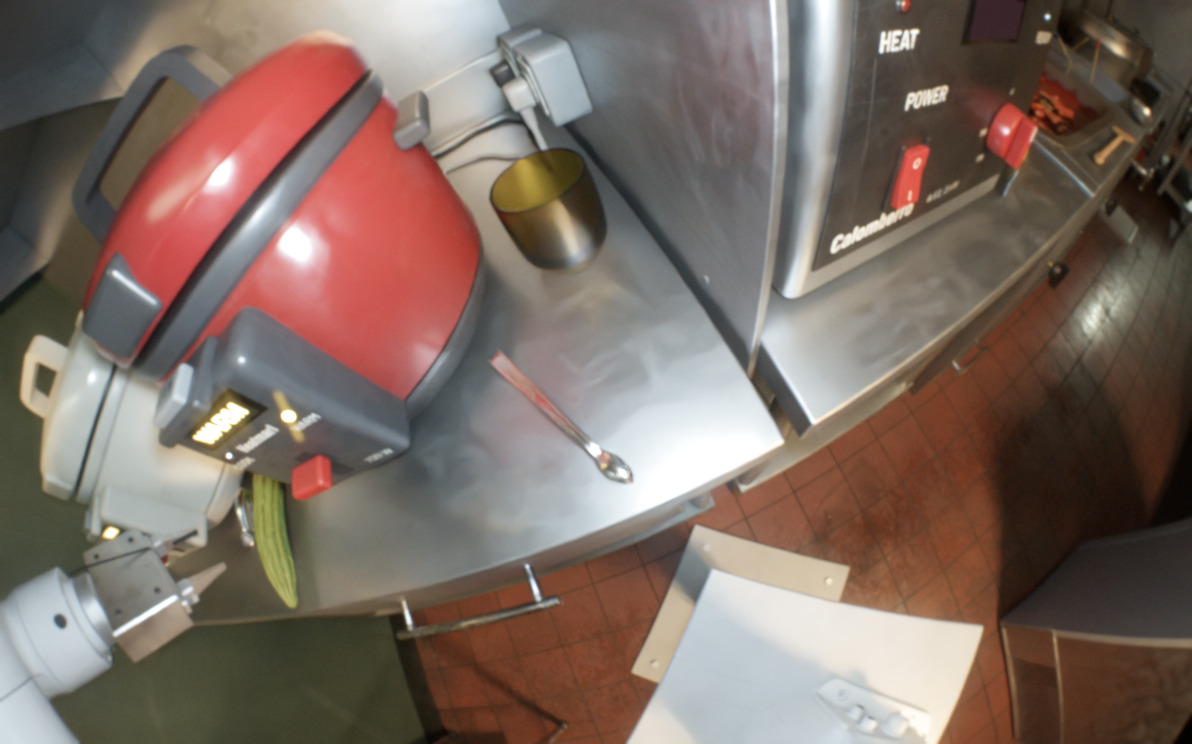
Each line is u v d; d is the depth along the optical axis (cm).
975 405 79.2
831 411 21.3
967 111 12.4
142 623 10.5
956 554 64.8
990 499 66.3
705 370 25.2
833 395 21.7
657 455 23.7
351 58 15.5
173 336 12.0
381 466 29.4
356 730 56.5
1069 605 29.0
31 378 11.4
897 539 74.2
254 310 14.5
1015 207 21.3
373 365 22.1
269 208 13.2
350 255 18.1
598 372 27.5
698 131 15.3
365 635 81.9
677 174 20.8
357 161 16.9
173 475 24.3
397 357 23.3
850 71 9.9
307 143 14.3
